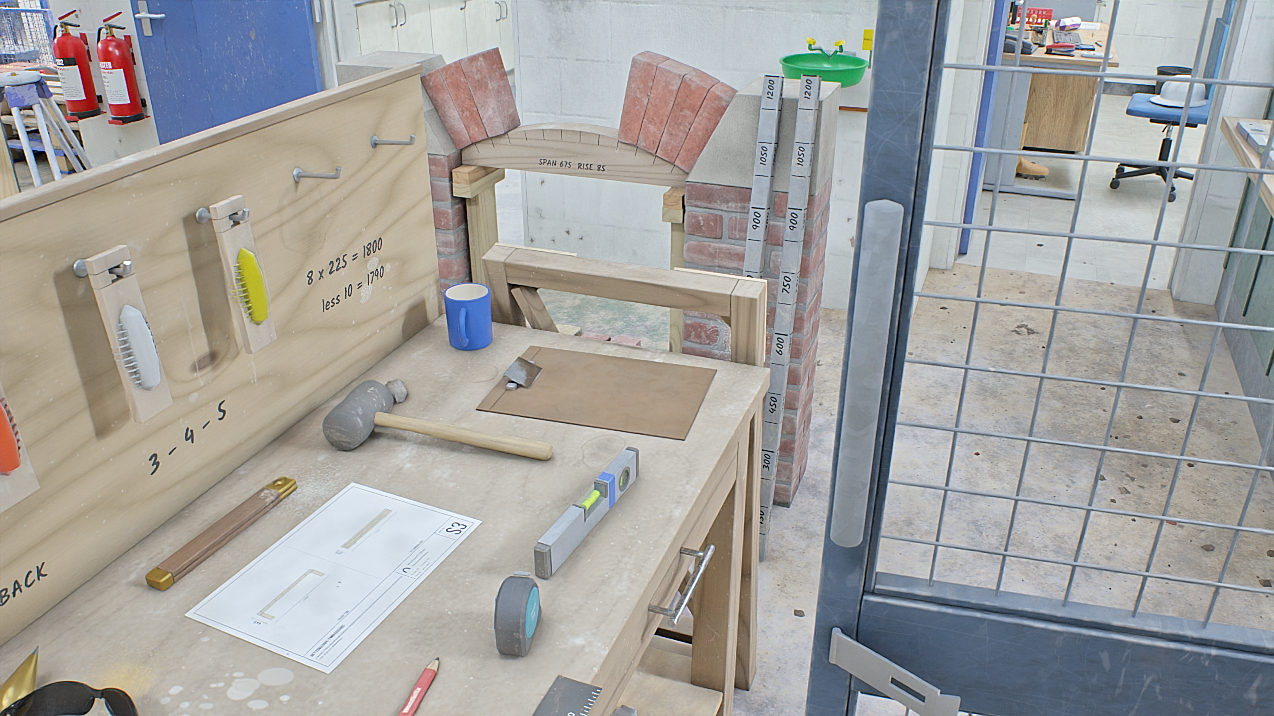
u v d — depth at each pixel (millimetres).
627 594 1151
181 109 4511
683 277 1655
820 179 2373
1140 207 5125
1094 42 5357
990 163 5297
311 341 1502
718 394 1575
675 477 1367
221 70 4368
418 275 1754
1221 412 3230
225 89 4405
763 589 2462
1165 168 5362
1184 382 3416
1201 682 726
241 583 1165
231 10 4226
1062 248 4583
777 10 3555
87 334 1116
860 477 655
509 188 5405
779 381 2412
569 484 1352
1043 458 2988
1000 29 4043
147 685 1020
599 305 4006
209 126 4512
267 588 1157
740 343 1651
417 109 1665
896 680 799
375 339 1661
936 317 3899
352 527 1264
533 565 1198
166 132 4587
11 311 1020
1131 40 7357
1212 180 3812
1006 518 2719
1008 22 5852
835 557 761
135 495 1221
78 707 982
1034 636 746
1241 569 2513
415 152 1681
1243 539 2625
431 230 1770
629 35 3791
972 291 4131
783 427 2658
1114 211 5065
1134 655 730
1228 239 3881
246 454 1404
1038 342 3699
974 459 2985
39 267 1043
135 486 1219
